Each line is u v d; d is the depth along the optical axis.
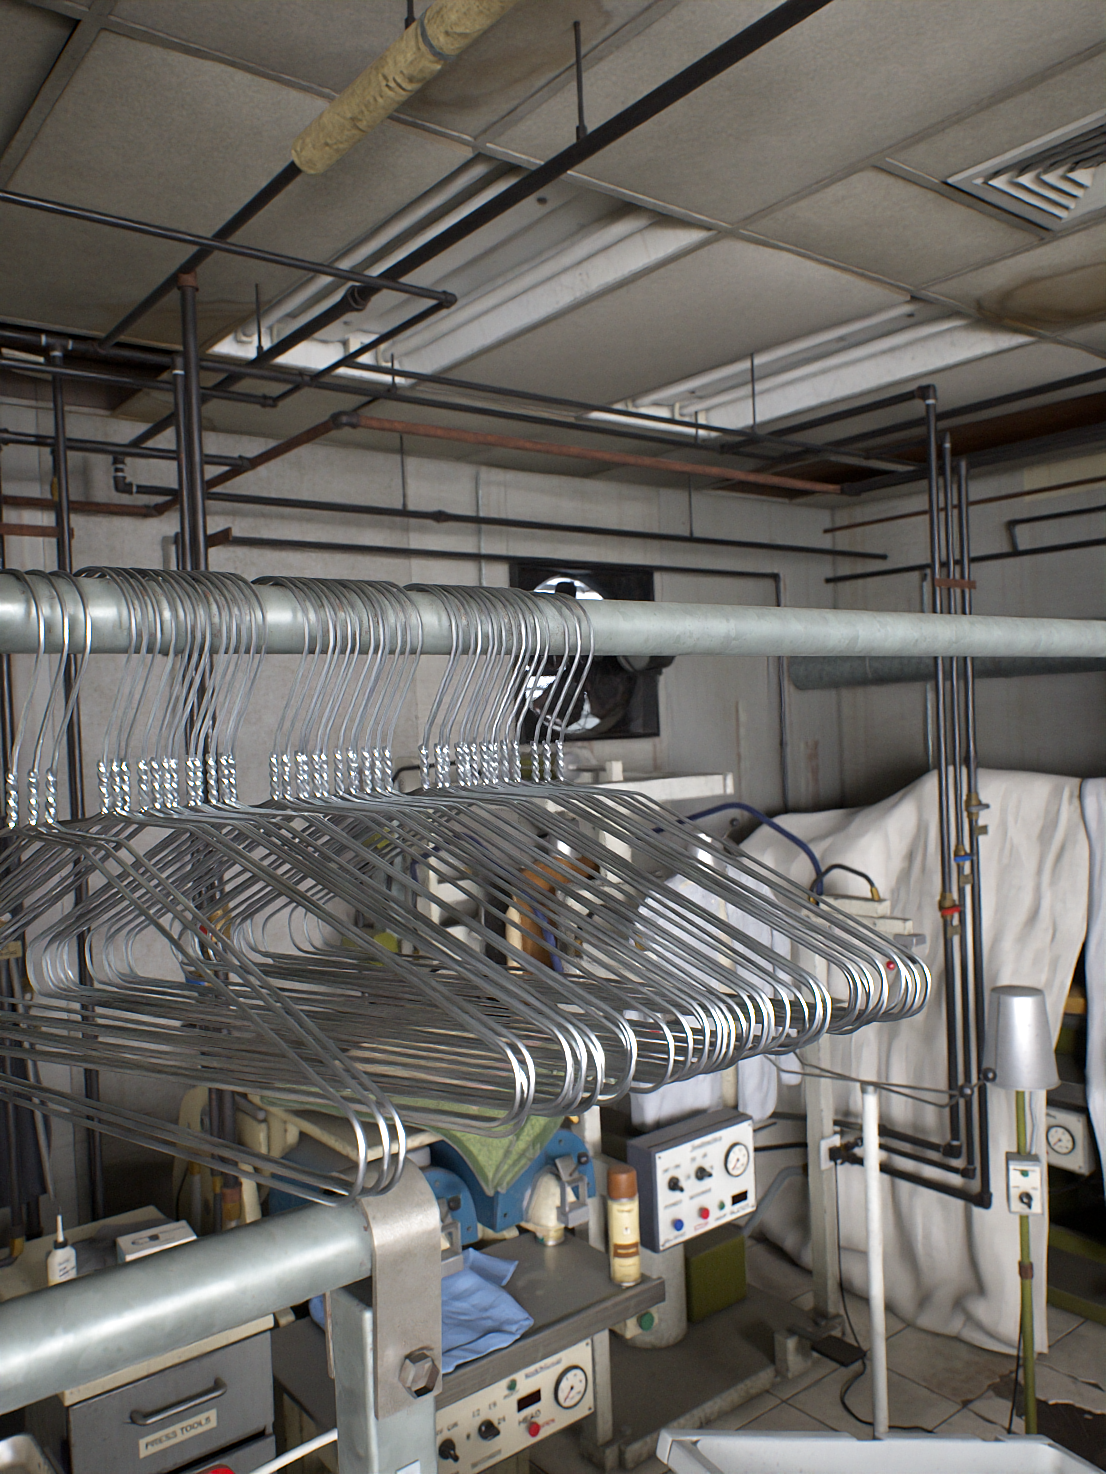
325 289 2.778
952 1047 3.100
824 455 4.316
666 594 4.787
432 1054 2.472
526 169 2.075
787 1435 1.474
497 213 1.711
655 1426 2.876
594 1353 2.796
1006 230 2.319
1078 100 1.821
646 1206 2.618
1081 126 1.886
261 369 2.313
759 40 1.300
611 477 4.526
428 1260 0.404
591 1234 2.791
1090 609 4.506
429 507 4.073
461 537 4.156
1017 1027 2.478
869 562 5.308
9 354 2.949
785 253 2.378
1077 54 1.696
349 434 3.684
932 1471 1.590
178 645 0.520
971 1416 2.960
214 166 1.869
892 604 5.221
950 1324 3.327
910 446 3.195
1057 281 2.557
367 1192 0.364
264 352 2.341
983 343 3.122
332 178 1.925
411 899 3.590
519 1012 0.426
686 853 0.573
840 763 5.489
